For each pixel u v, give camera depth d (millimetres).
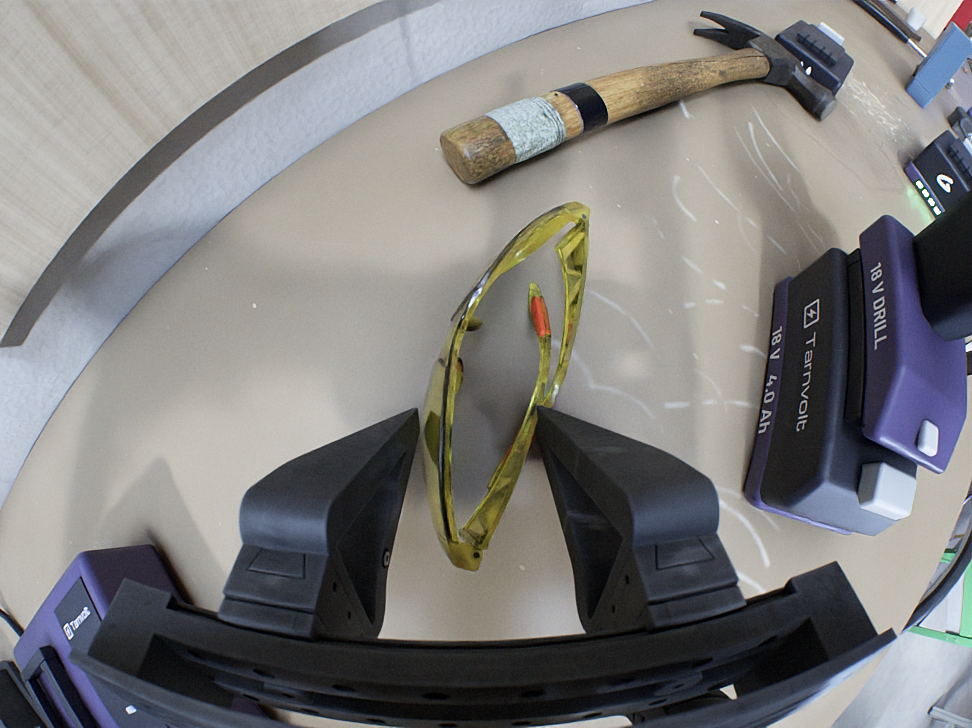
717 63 197
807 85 200
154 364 190
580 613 98
